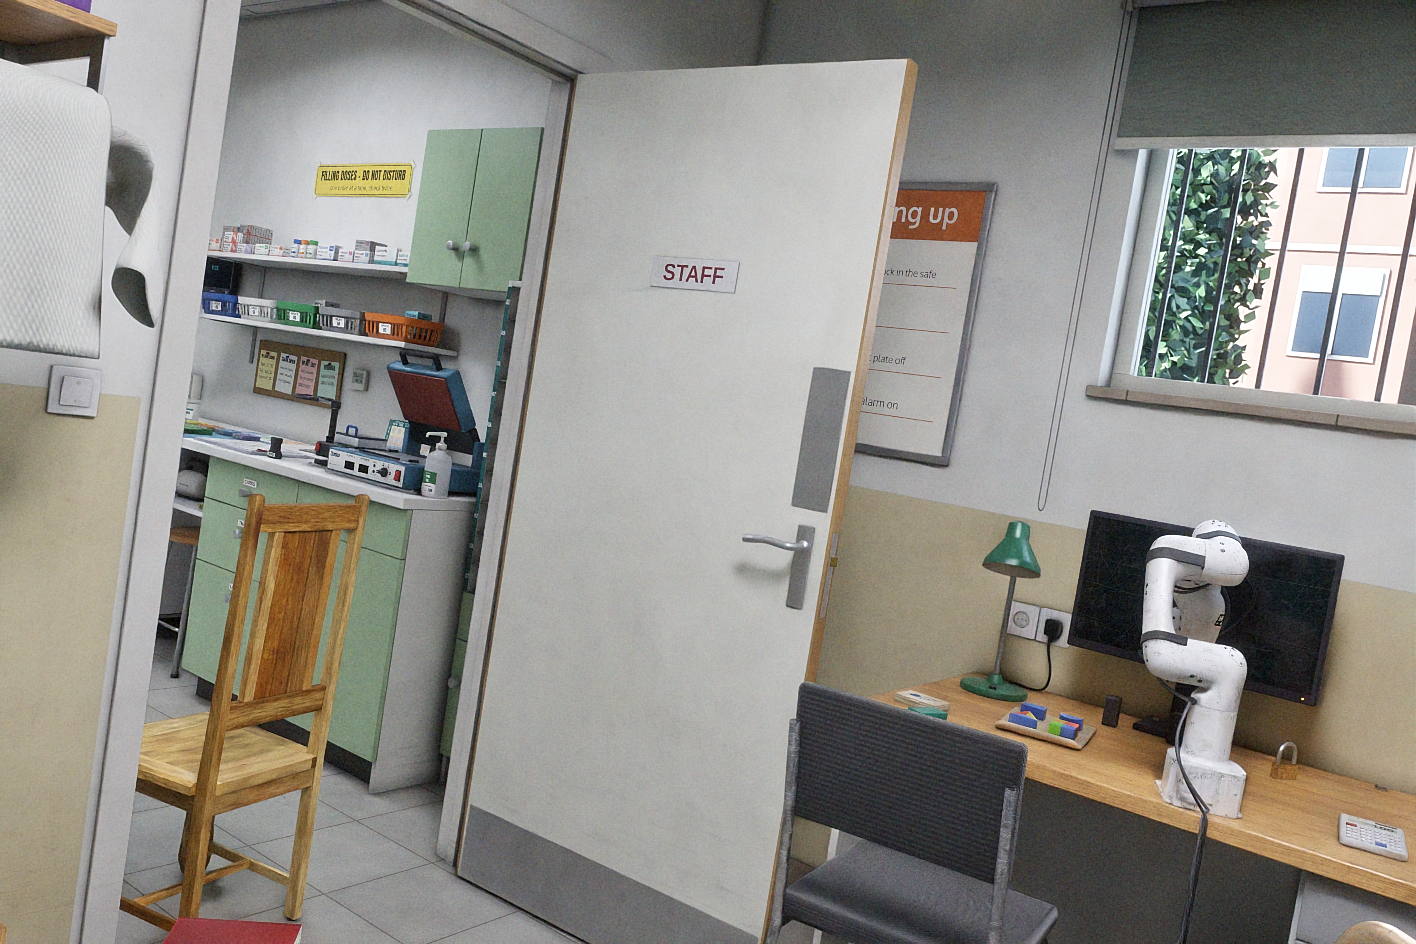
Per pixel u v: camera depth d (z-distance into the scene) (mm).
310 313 4504
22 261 1617
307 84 4781
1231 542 2112
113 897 2202
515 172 3578
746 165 2532
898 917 2015
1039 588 2832
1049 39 2889
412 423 3845
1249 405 2552
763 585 2459
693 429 2581
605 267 2747
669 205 2647
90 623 2093
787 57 3358
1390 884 1784
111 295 2030
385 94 4469
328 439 3847
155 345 2107
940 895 2145
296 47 4842
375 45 4522
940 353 3011
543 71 2820
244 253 4619
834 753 1936
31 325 1629
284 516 2317
